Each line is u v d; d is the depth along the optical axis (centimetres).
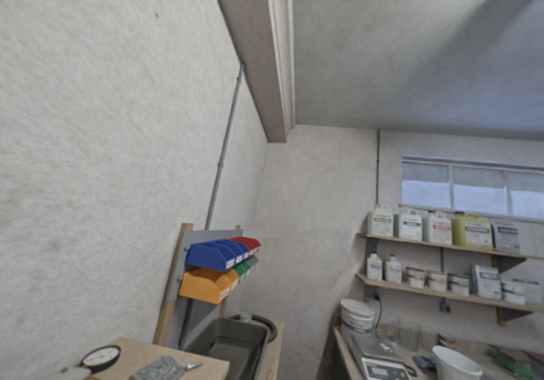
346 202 176.8
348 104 158.9
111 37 37.9
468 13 87.1
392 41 103.9
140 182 48.5
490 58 105.8
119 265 45.3
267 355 89.8
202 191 79.2
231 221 117.4
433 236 143.9
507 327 144.0
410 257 161.2
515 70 110.7
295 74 135.3
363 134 190.7
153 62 48.3
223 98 88.3
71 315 36.5
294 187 184.9
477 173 182.0
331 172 184.8
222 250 75.6
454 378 93.0
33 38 27.6
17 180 27.6
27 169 28.5
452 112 151.7
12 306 28.6
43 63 28.9
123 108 41.9
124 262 46.6
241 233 130.7
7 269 27.6
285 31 100.2
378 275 144.1
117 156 41.8
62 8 30.3
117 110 40.7
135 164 46.5
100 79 36.8
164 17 50.1
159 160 54.0
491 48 100.6
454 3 84.3
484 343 140.6
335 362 140.6
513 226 143.5
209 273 74.1
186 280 64.9
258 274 169.6
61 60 30.9
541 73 110.4
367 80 132.0
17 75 26.5
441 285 136.6
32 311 30.8
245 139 126.0
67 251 34.7
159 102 51.6
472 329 145.7
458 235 143.5
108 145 39.7
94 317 40.9
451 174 182.4
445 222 145.5
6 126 26.0
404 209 154.2
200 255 66.4
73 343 37.4
